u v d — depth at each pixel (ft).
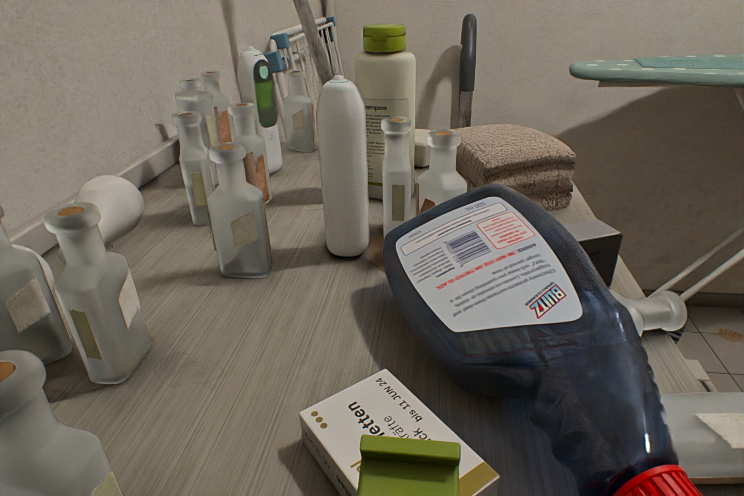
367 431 0.785
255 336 1.119
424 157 2.039
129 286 0.992
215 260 1.433
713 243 5.648
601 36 4.805
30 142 1.487
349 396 0.852
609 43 4.825
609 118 5.153
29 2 1.464
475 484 0.698
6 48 1.392
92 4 1.726
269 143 1.985
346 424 0.798
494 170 1.506
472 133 1.689
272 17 3.551
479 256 1.016
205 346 1.093
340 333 1.121
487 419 0.892
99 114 1.784
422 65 5.143
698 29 4.673
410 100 1.628
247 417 0.911
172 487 0.788
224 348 1.085
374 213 1.692
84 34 1.693
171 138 2.229
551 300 0.868
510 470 0.799
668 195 5.454
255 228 1.262
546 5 4.741
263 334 1.125
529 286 0.909
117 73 1.874
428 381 0.980
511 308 0.883
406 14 4.935
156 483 0.795
